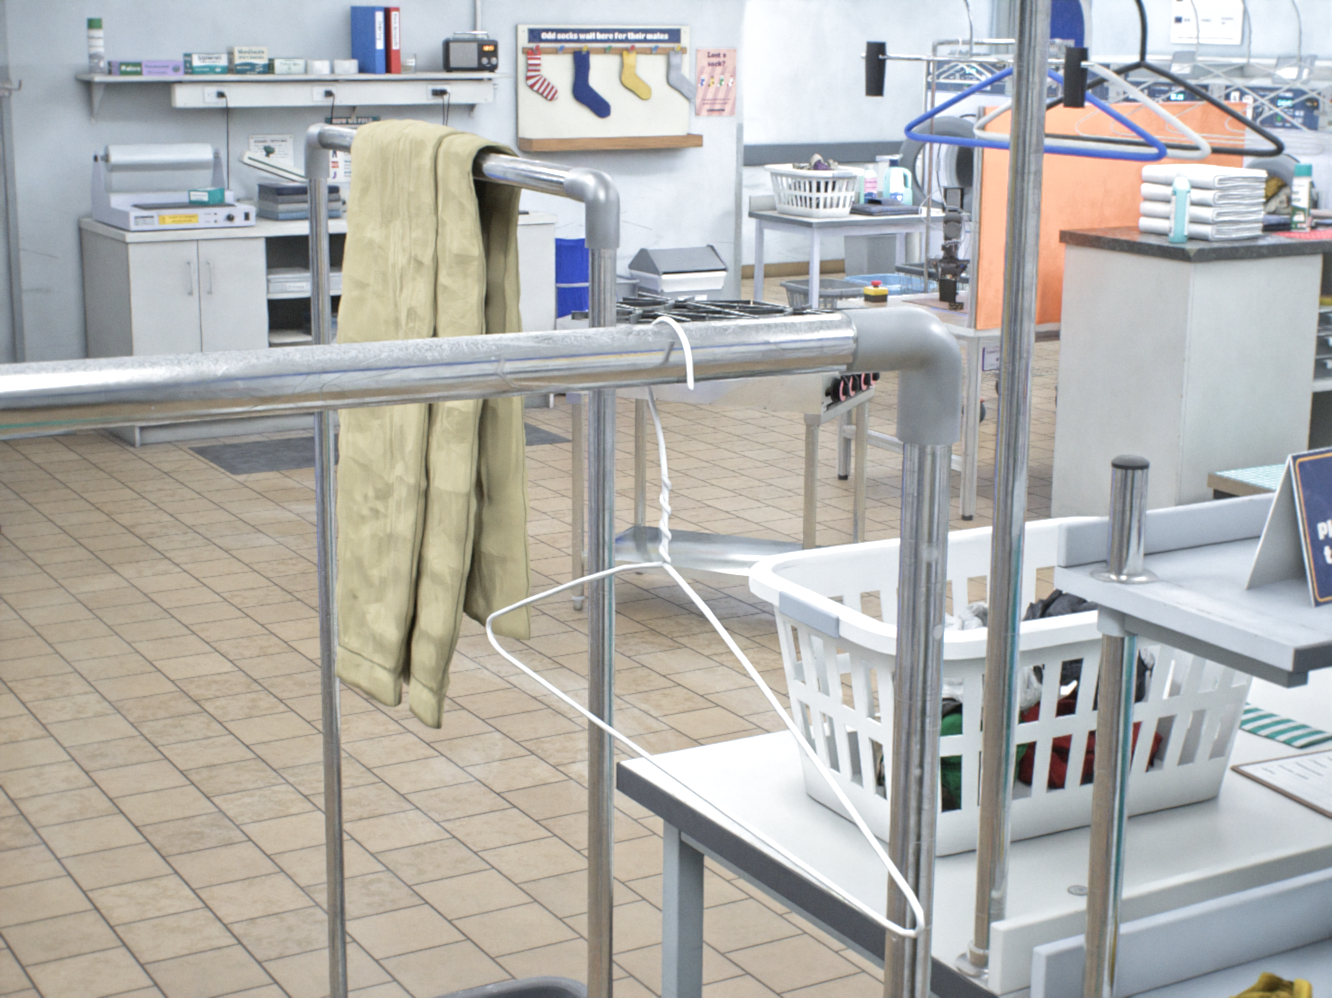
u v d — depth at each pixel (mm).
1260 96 10939
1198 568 1923
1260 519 2032
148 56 9414
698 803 2558
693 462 8834
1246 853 2423
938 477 923
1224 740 2613
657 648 6263
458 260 1886
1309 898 2170
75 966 4160
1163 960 2079
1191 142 8026
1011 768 2072
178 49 9475
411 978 4123
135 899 4473
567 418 9751
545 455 8942
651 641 6332
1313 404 8006
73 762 5276
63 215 9365
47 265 9374
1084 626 2339
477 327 1874
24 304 9357
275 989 4071
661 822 4926
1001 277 7693
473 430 1901
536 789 5125
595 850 1762
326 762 2440
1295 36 13032
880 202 11174
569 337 837
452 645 1999
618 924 4375
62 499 8063
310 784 5143
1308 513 1804
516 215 1872
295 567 7123
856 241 13584
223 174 9381
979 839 2093
